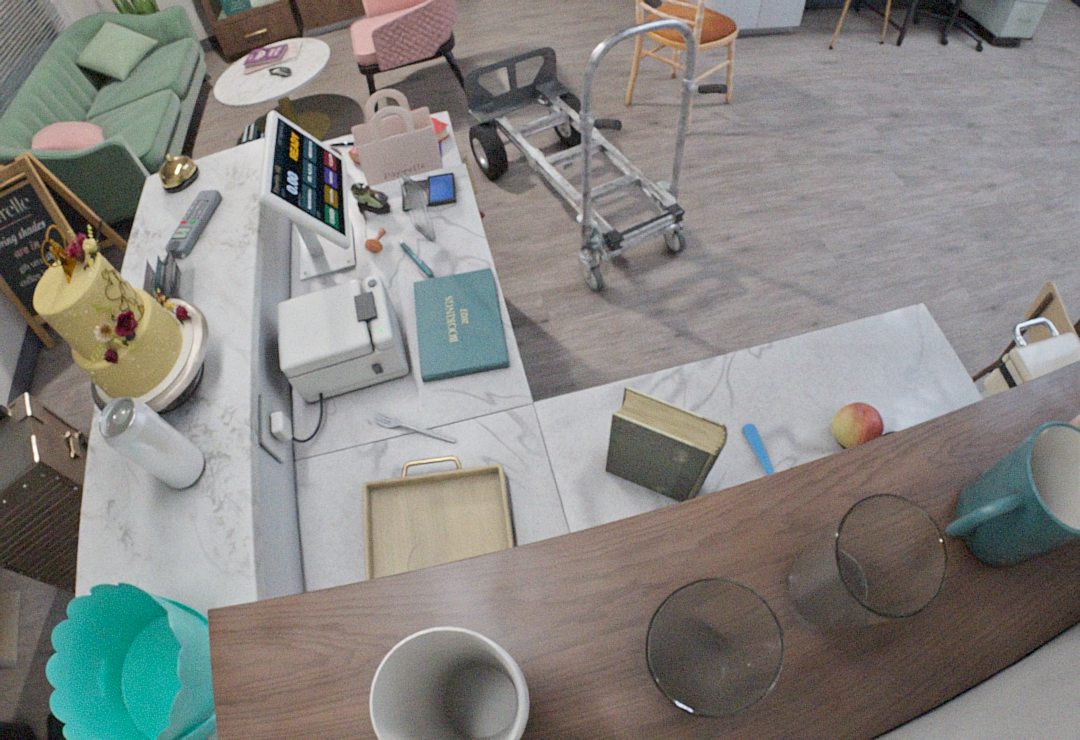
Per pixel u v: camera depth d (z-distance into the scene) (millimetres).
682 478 792
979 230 2280
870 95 2840
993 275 2142
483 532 857
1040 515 283
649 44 3160
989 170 2497
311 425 977
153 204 1033
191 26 3003
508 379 997
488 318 1042
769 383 957
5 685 1522
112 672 563
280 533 809
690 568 377
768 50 3098
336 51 3402
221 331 845
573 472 904
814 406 928
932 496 383
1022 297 2073
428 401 986
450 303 1066
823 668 333
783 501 394
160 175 1018
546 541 394
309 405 998
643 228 1998
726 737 318
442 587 382
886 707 313
